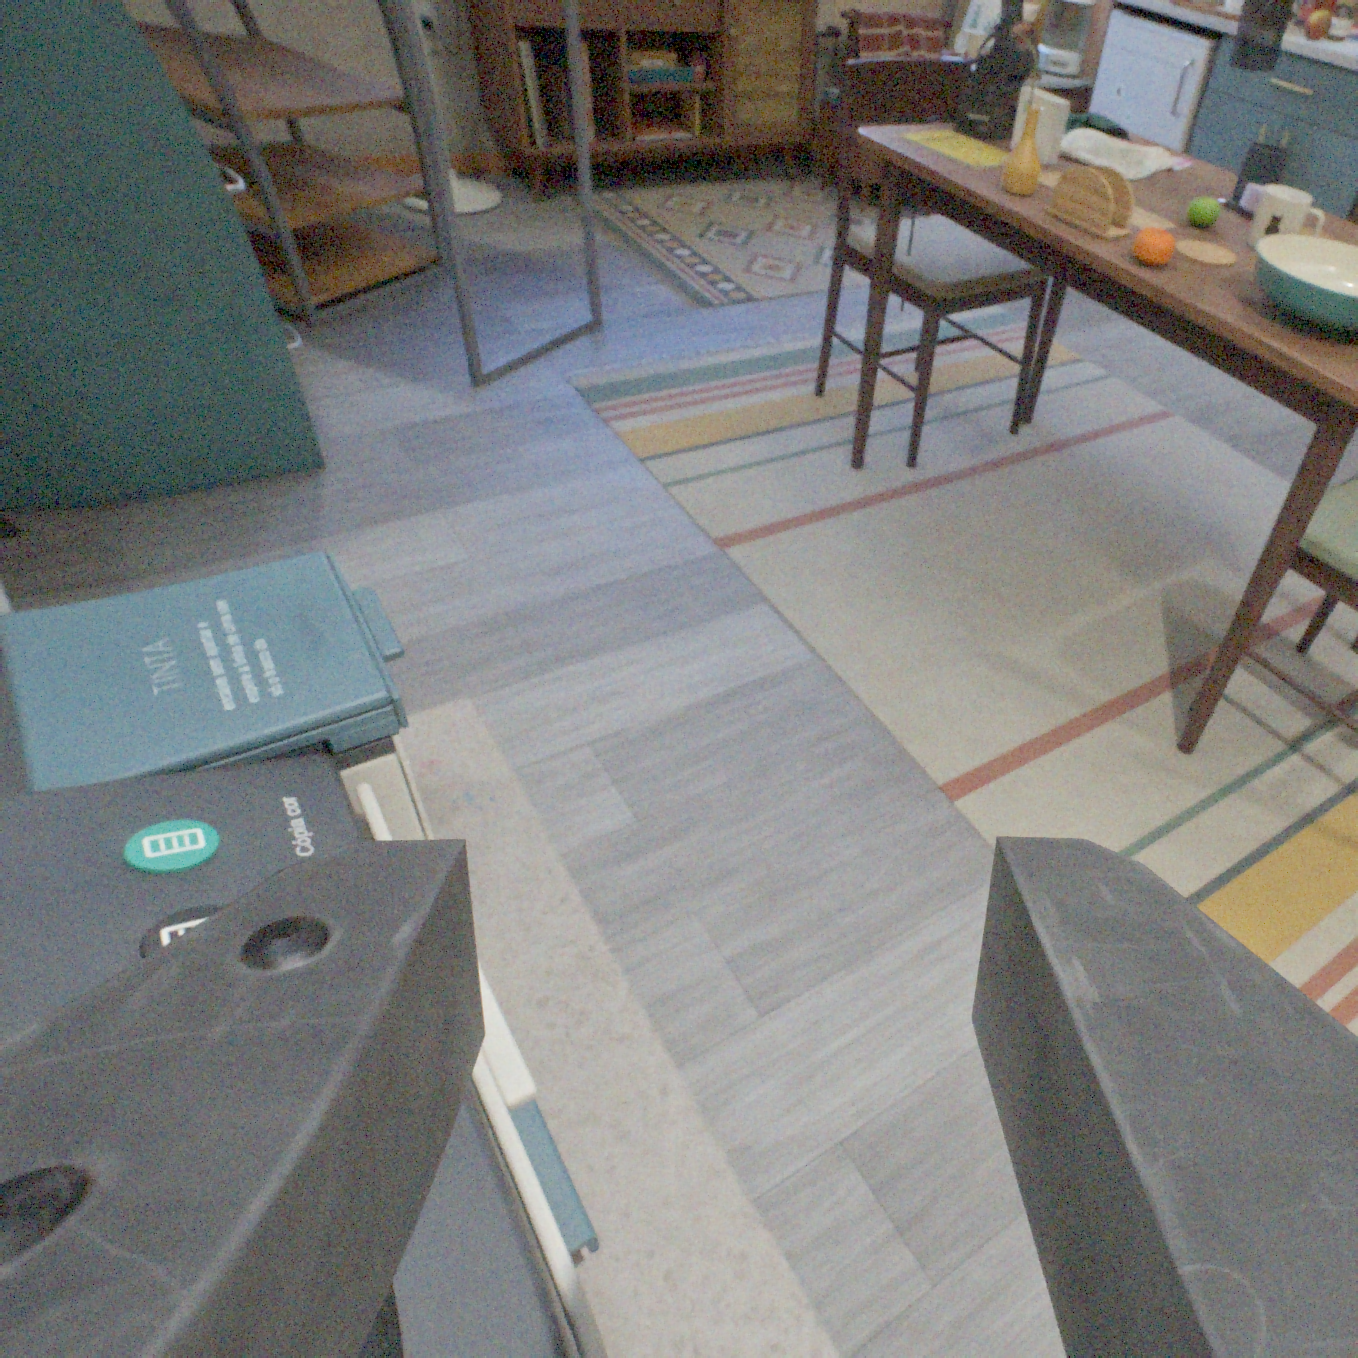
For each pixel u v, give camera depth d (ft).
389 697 1.211
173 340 5.762
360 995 0.238
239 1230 0.185
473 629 5.689
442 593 5.888
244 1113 0.206
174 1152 0.199
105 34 5.073
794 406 8.255
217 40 8.254
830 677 5.790
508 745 5.071
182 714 1.135
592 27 10.259
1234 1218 0.202
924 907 4.661
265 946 0.246
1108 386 9.411
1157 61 10.264
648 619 5.964
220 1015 0.230
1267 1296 0.187
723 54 11.198
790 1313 1.209
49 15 5.002
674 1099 1.388
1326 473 4.405
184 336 5.777
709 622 6.020
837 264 7.609
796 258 10.834
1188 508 7.852
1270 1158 0.218
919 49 13.259
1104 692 6.006
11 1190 0.192
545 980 1.496
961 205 5.757
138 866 0.982
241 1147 0.199
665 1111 1.374
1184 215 5.542
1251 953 0.289
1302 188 9.500
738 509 6.977
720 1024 4.093
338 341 8.069
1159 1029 0.254
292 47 10.102
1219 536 7.588
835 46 12.847
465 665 5.462
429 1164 0.277
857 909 4.603
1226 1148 0.219
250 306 5.864
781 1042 4.070
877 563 6.713
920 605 6.420
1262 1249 0.196
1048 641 6.314
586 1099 1.371
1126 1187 0.216
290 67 8.235
